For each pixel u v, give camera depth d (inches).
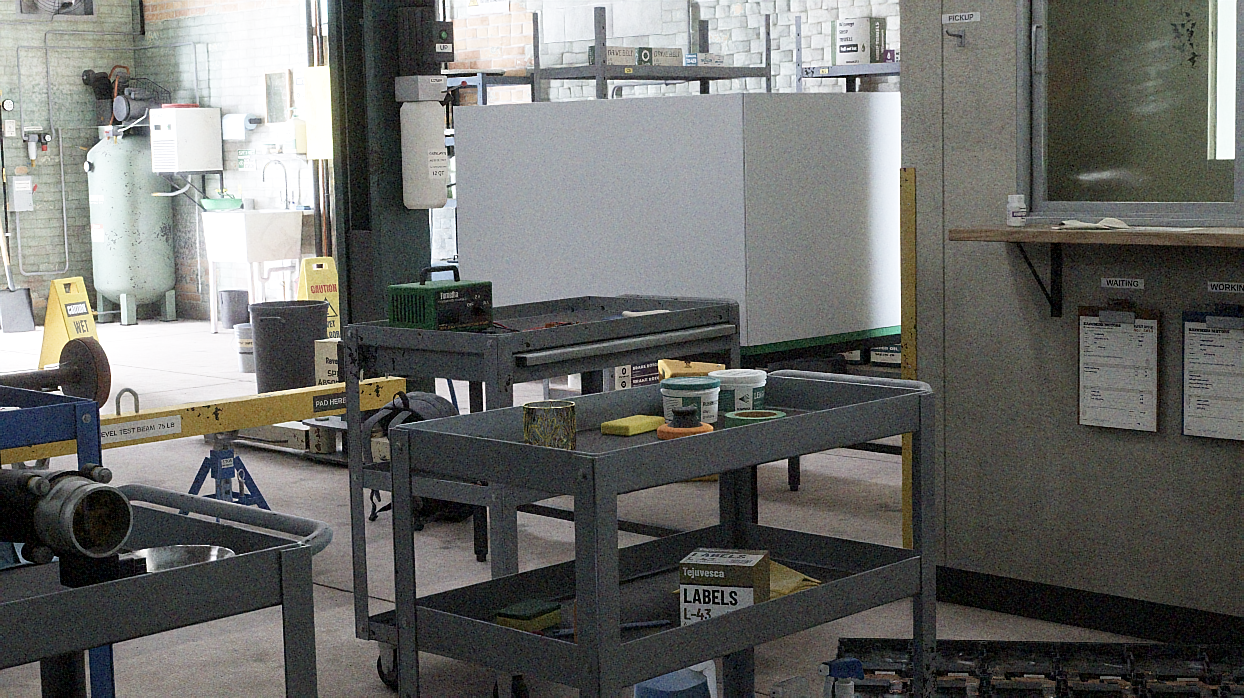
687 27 417.00
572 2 443.03
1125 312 184.06
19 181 551.16
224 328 538.21
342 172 303.58
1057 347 191.20
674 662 107.90
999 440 197.18
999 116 193.42
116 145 550.63
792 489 269.91
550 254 213.62
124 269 552.15
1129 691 151.68
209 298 563.42
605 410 127.63
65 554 76.09
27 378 301.26
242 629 199.69
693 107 195.41
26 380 301.09
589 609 103.53
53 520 75.11
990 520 198.94
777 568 129.10
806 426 115.31
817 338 201.13
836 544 131.29
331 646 192.00
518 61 458.07
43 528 75.65
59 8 572.05
